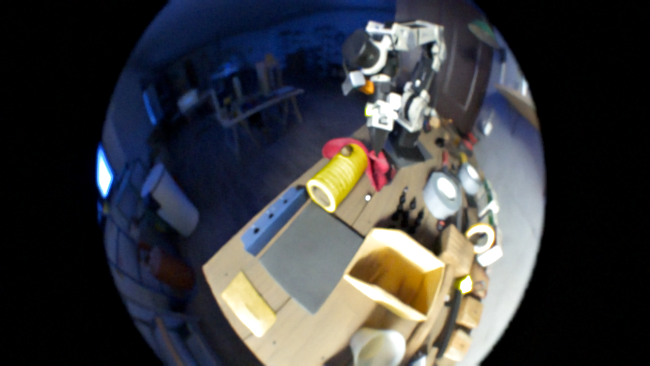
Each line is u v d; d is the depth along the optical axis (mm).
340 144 394
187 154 1851
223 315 641
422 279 213
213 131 2243
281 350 148
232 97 1152
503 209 191
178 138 2382
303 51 4107
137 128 674
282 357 138
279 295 217
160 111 1939
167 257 512
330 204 293
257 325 173
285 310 200
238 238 280
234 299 197
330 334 174
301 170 1529
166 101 2035
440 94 788
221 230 1084
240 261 249
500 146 262
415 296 195
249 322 173
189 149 1947
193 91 1522
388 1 1193
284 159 1638
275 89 1825
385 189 366
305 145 1794
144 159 916
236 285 215
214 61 3682
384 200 345
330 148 396
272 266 239
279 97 1573
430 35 155
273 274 231
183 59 2328
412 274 227
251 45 4547
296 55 4219
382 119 227
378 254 262
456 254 186
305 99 2837
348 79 229
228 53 3965
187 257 858
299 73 4792
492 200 220
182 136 2400
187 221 939
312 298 212
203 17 766
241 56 4572
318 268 246
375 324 179
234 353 452
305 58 4228
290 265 246
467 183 348
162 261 438
